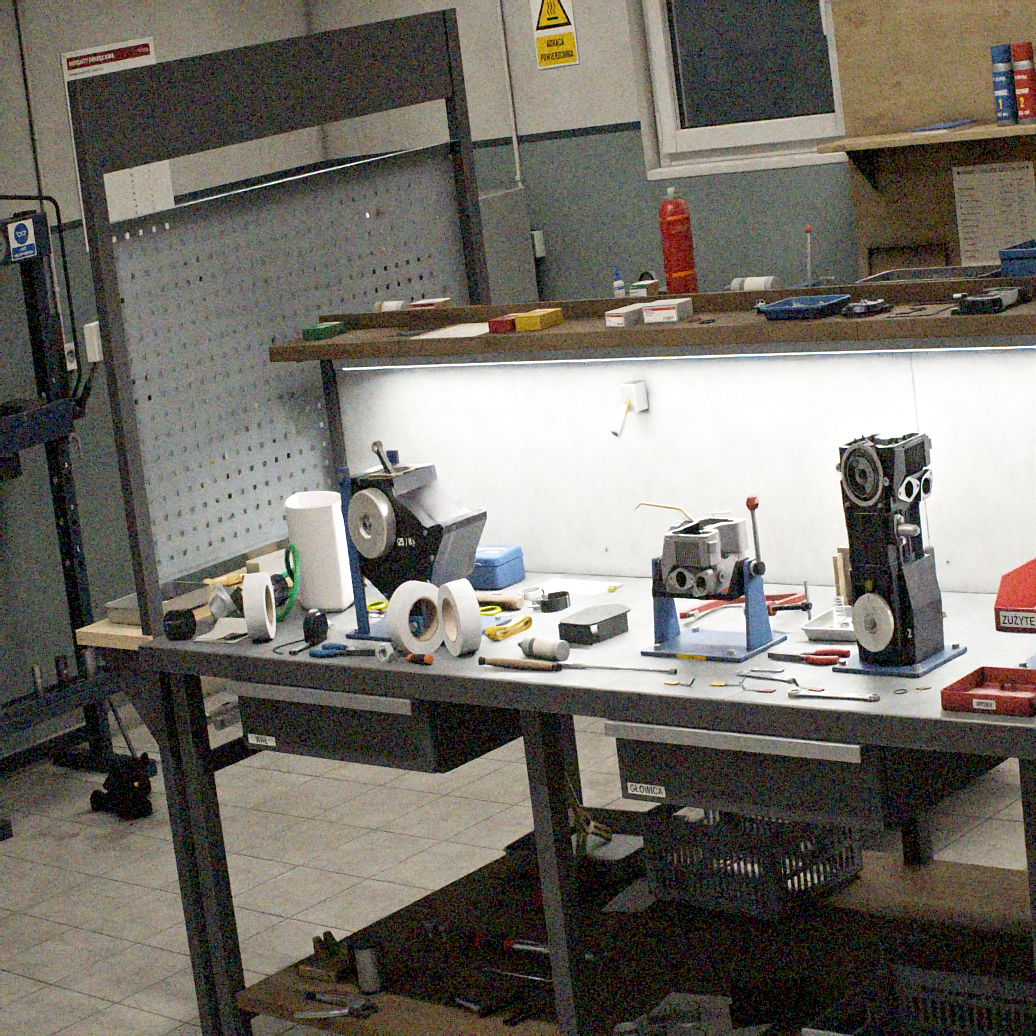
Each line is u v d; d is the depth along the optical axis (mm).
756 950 5312
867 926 5325
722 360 5022
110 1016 6304
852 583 4310
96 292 5485
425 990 5426
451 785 7722
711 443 5083
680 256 5143
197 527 5711
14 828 8068
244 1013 5632
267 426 5856
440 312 5581
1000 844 6375
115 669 5726
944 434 4670
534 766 4756
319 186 5961
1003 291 4433
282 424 5888
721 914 5553
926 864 5615
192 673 5383
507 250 8801
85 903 7211
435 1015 5279
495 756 7938
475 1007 5253
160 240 5625
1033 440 4531
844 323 4590
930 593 4297
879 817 4151
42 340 8337
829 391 4845
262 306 5840
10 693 8676
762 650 4561
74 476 8864
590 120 8691
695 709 4365
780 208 8174
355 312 6048
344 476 5153
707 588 4549
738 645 4599
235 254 5780
